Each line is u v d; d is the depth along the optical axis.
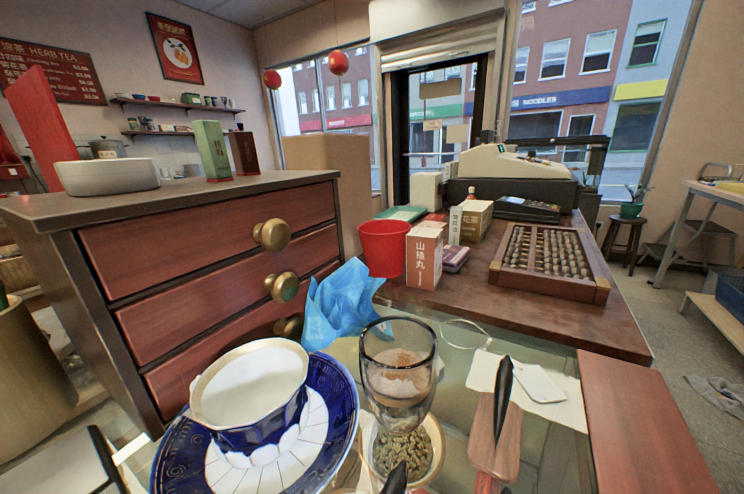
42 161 1.379
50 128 1.136
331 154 0.453
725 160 2.061
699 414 1.168
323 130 3.946
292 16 3.530
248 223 0.261
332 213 0.370
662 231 2.375
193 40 3.302
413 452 0.374
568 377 0.336
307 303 0.288
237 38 3.766
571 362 0.328
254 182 0.267
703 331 1.652
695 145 2.114
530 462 0.408
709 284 1.840
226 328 0.257
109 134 2.791
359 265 0.320
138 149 3.003
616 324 0.334
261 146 4.323
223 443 0.179
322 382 0.257
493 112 2.659
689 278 2.258
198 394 0.187
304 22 3.471
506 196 0.846
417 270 0.428
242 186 0.247
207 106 3.367
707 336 1.610
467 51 2.548
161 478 0.177
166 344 0.214
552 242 0.537
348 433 0.199
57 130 1.098
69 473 0.185
